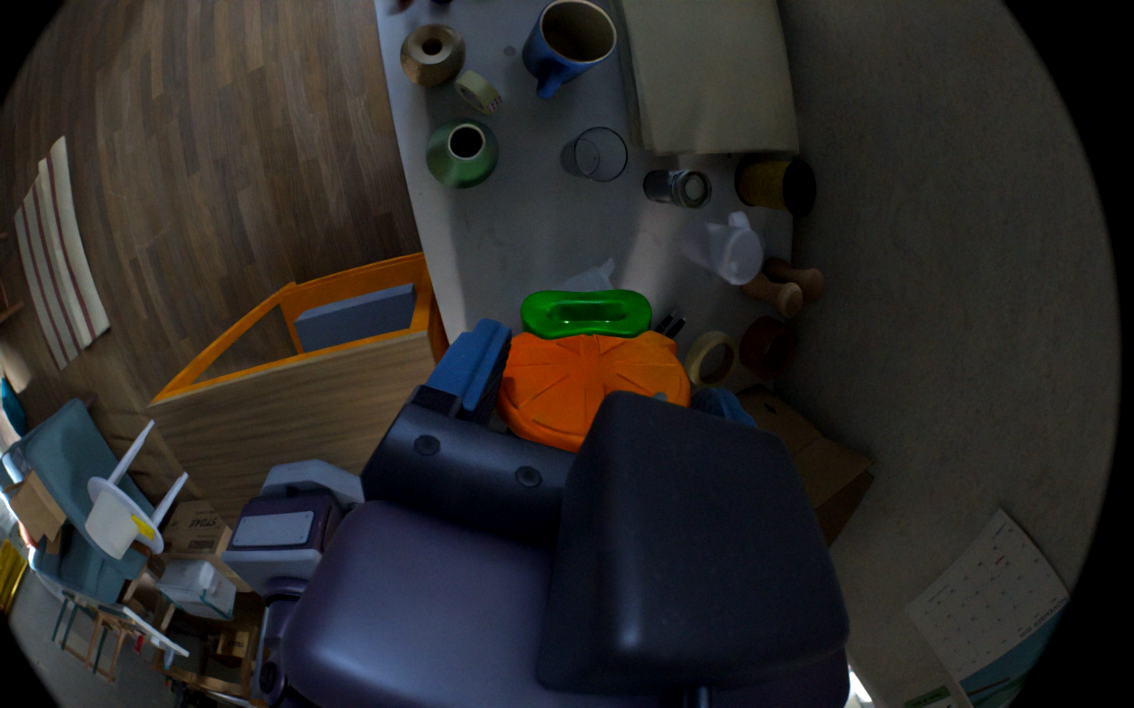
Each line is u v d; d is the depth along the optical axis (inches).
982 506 7.32
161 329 36.17
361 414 17.88
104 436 38.08
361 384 17.15
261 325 41.40
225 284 37.38
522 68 13.10
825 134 14.60
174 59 19.58
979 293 7.70
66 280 23.09
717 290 20.74
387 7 10.19
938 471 11.08
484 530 2.01
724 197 18.02
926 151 8.34
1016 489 5.05
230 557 12.15
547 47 10.04
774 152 15.79
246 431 16.58
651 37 12.02
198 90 24.00
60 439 21.73
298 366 15.88
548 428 4.49
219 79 24.62
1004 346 6.47
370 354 16.58
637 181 16.72
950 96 5.25
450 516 1.98
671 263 19.22
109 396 35.98
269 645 10.57
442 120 13.56
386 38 11.01
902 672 9.27
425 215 15.38
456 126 9.44
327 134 33.47
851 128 12.52
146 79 18.69
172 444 15.46
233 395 15.49
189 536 41.70
